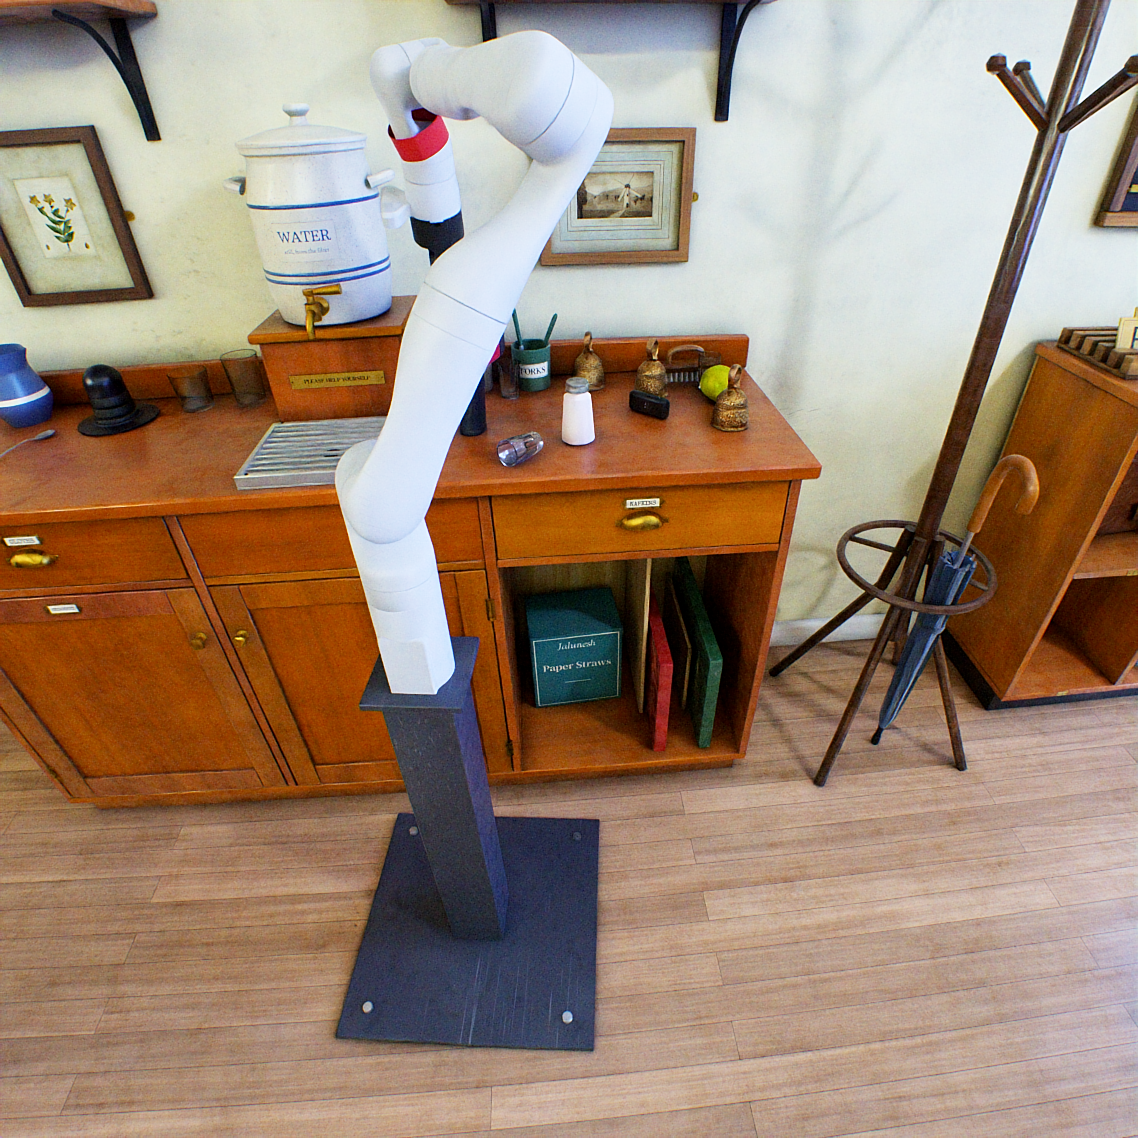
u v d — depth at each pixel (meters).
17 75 1.050
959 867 1.416
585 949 1.284
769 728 1.748
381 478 0.674
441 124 0.816
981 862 1.423
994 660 1.732
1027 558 1.585
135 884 1.397
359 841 1.490
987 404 1.596
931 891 1.374
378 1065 1.129
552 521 1.125
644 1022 1.186
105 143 1.122
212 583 1.139
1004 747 1.676
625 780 1.623
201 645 1.185
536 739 1.598
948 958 1.262
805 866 1.430
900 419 1.601
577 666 1.612
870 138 1.230
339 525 1.095
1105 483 1.336
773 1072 1.116
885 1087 1.092
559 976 1.242
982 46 1.151
